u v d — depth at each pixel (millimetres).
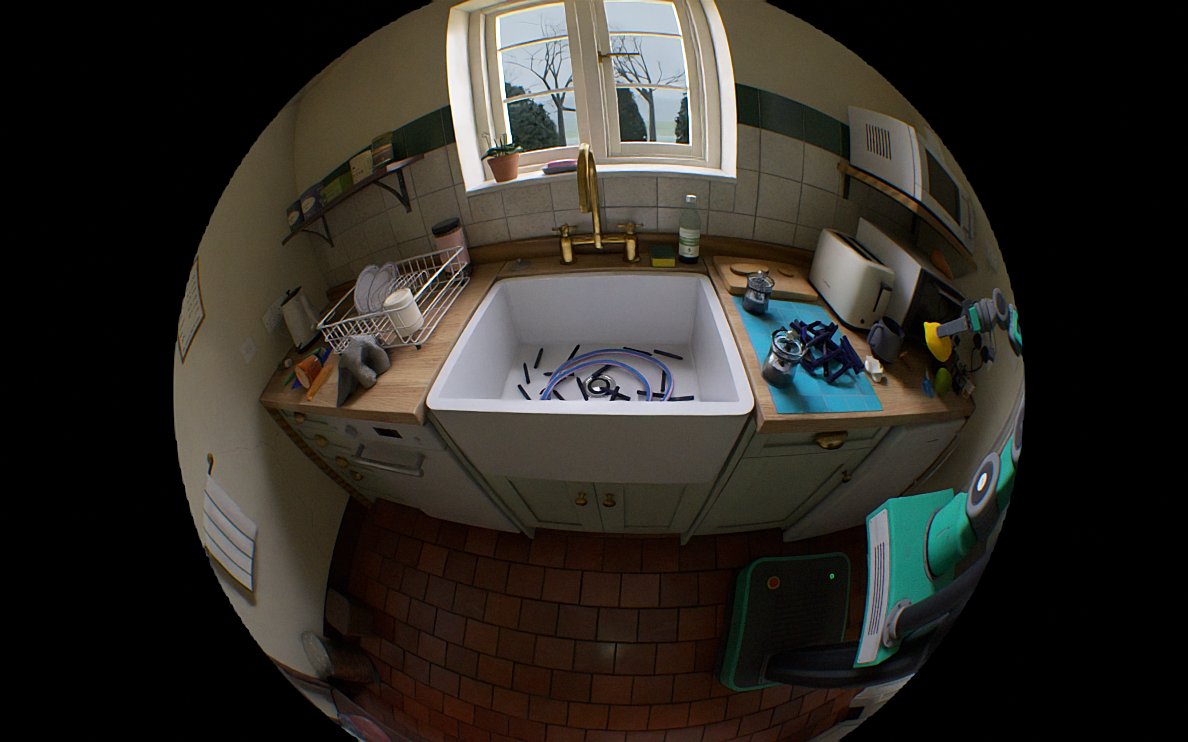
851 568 889
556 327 948
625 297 853
